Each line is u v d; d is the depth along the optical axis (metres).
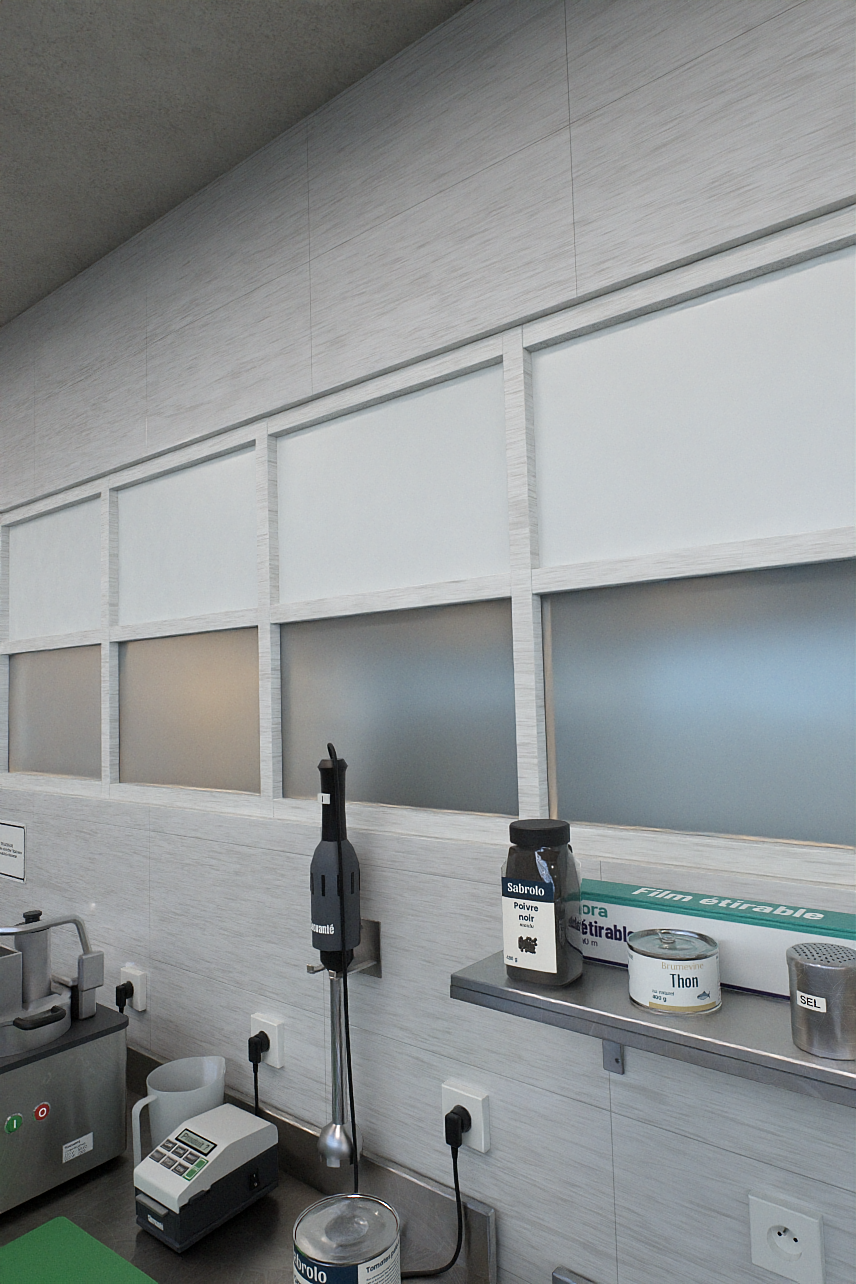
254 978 1.690
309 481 1.703
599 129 1.242
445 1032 1.372
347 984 1.520
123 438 2.088
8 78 1.553
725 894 1.084
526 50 1.333
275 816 1.697
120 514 2.174
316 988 1.573
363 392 1.574
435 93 1.455
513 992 0.962
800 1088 0.759
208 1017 1.784
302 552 1.709
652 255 1.180
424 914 1.409
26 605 2.505
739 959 0.937
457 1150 1.301
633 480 1.238
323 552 1.669
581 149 1.261
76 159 1.790
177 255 1.959
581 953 1.012
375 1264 1.107
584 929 1.059
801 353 1.090
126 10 1.407
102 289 2.181
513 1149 1.280
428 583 1.456
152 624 2.013
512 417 1.350
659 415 1.215
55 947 2.226
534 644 1.313
